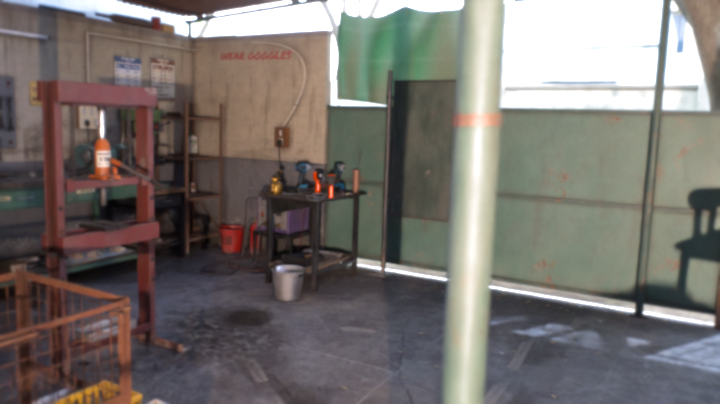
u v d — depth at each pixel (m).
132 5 5.866
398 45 5.218
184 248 5.828
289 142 5.741
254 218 5.876
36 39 4.783
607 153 4.371
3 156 4.635
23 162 4.777
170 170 6.129
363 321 3.993
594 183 4.435
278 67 5.726
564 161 4.528
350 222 5.539
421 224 5.176
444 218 4.908
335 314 4.120
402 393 2.941
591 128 4.410
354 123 5.422
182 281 4.830
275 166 5.853
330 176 4.674
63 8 5.024
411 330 3.847
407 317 4.104
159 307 4.152
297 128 5.679
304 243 5.760
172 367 3.162
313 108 5.566
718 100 5.065
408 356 3.413
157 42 5.842
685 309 4.187
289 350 3.447
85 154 4.664
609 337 3.832
